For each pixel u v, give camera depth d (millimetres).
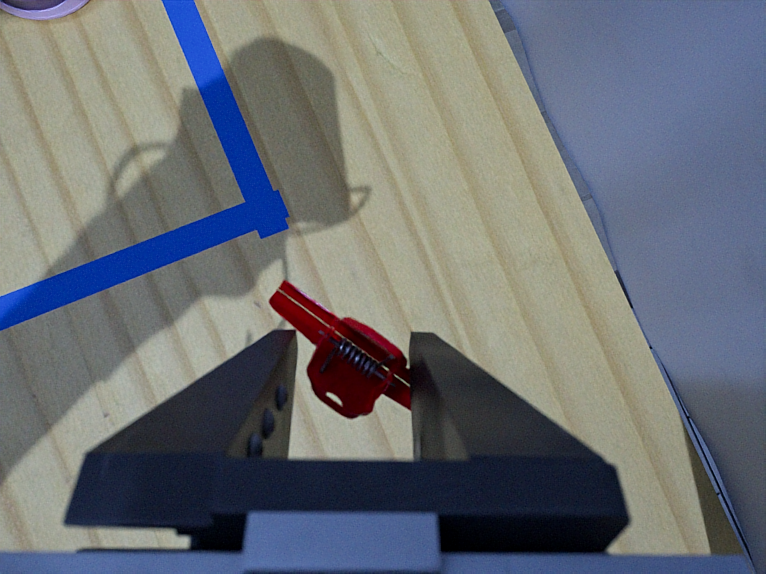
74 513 78
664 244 363
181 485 81
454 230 409
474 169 416
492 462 80
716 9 268
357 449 383
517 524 78
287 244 395
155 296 381
